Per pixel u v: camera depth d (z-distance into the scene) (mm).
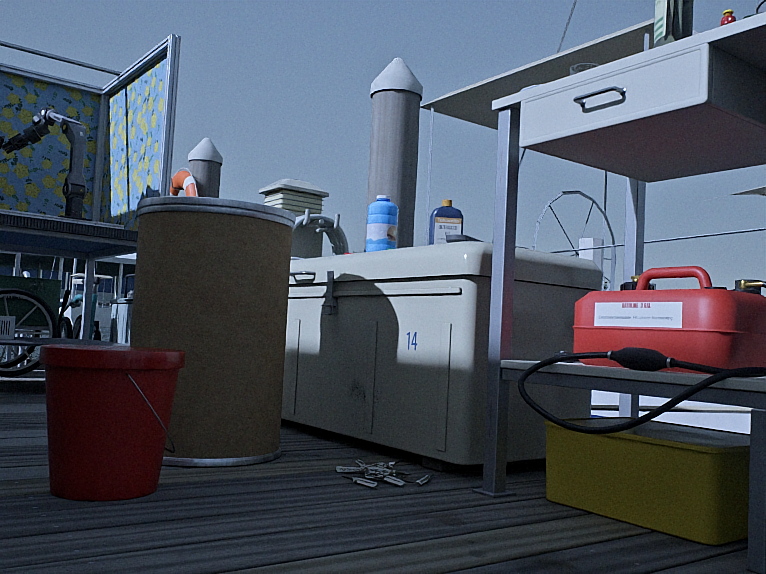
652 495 1365
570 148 1600
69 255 4062
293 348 2453
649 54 1350
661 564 1154
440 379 1827
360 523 1306
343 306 2229
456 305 1807
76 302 4715
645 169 1751
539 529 1331
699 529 1286
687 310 1356
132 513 1293
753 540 1139
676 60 1307
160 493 1458
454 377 1792
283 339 1941
